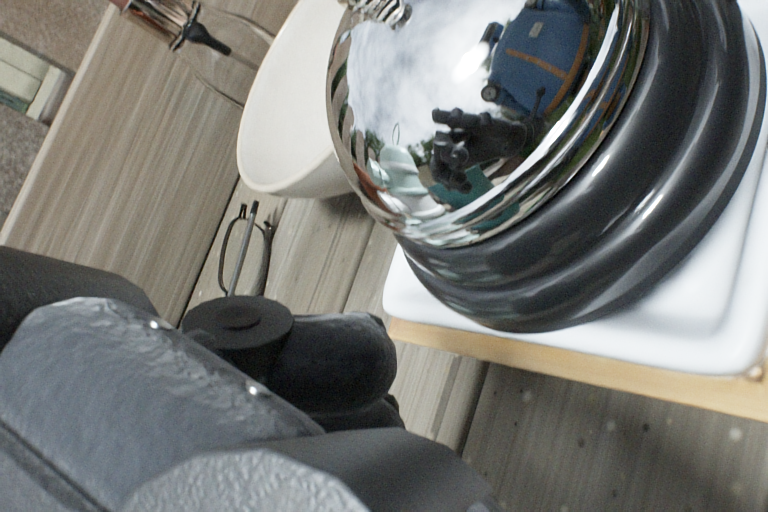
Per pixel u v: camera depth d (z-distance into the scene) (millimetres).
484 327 165
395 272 206
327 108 146
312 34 337
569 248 131
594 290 134
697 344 126
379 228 313
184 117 445
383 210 143
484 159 121
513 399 214
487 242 137
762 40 147
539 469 197
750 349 119
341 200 350
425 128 122
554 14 115
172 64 438
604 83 117
